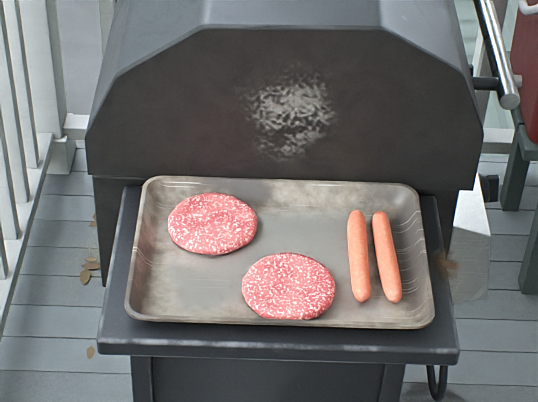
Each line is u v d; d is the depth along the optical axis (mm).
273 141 1321
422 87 1267
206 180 1352
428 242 1313
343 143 1321
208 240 1278
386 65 1248
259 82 1266
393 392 1641
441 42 1282
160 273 1257
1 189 2300
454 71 1252
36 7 2467
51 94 2621
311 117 1297
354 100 1280
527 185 2792
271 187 1355
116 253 1282
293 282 1230
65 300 2431
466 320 2422
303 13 1244
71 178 2757
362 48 1234
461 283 1491
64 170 2757
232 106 1288
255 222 1309
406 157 1334
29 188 2503
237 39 1228
